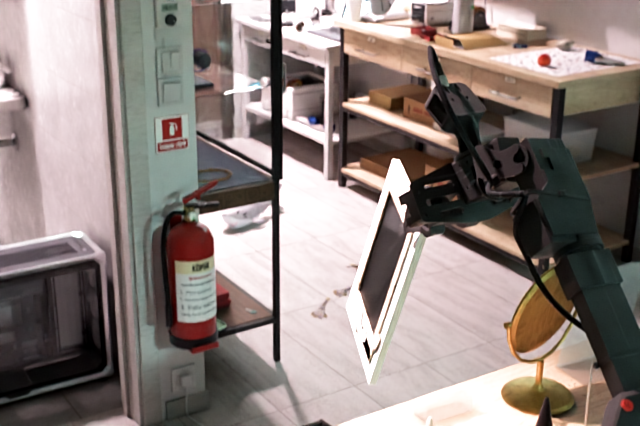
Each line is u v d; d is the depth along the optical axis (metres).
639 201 4.563
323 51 5.462
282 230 4.992
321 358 3.804
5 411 3.458
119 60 2.936
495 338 3.955
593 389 1.844
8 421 3.400
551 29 4.820
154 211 3.148
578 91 4.177
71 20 3.439
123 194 3.095
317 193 5.489
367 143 6.277
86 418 3.419
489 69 4.349
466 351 3.857
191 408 3.441
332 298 4.283
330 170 5.664
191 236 3.067
